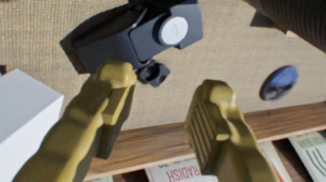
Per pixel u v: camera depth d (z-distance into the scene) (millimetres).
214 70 333
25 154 209
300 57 393
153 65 284
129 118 316
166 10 234
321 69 435
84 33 237
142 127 333
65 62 246
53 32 227
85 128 121
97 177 270
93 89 146
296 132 403
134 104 308
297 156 429
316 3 158
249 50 340
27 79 218
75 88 265
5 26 209
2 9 202
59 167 102
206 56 315
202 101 155
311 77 435
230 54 329
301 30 182
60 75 251
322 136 461
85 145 115
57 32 228
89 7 228
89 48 232
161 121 342
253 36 329
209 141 139
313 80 442
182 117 355
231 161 127
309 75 429
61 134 115
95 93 144
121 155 292
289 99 443
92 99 138
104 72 147
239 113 155
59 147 111
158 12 237
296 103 459
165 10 234
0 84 205
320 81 454
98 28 236
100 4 231
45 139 113
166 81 309
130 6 243
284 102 441
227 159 132
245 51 338
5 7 202
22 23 213
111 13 239
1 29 209
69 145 112
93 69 247
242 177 119
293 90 433
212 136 136
